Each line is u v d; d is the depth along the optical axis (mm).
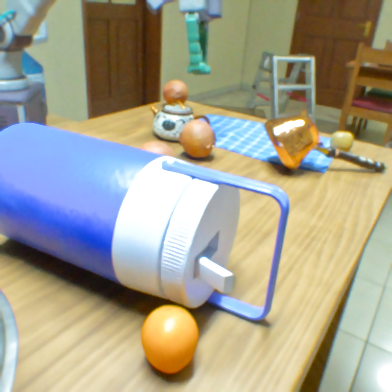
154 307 389
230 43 5112
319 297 422
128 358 332
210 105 2850
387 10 4381
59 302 386
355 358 1400
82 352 334
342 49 4781
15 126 433
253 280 440
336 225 569
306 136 691
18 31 874
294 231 544
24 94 936
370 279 1828
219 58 4990
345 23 4663
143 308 387
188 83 4568
